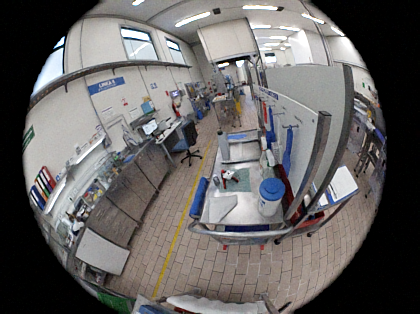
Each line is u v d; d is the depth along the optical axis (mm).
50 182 348
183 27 3258
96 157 1338
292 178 340
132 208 1366
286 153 333
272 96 444
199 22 3079
